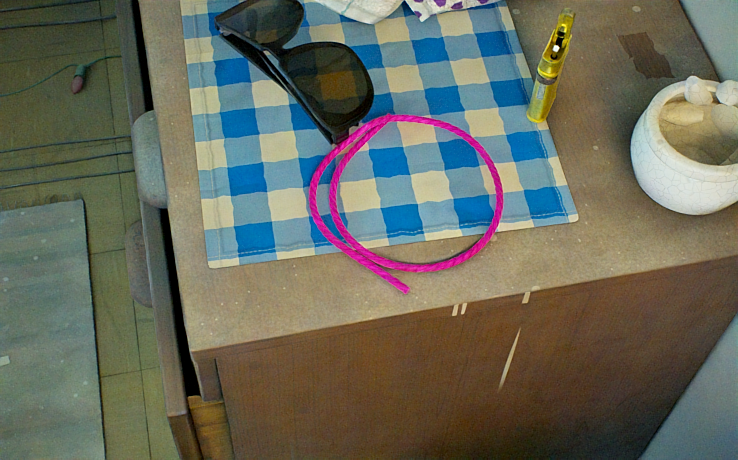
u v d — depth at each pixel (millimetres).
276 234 728
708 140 773
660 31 849
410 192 752
